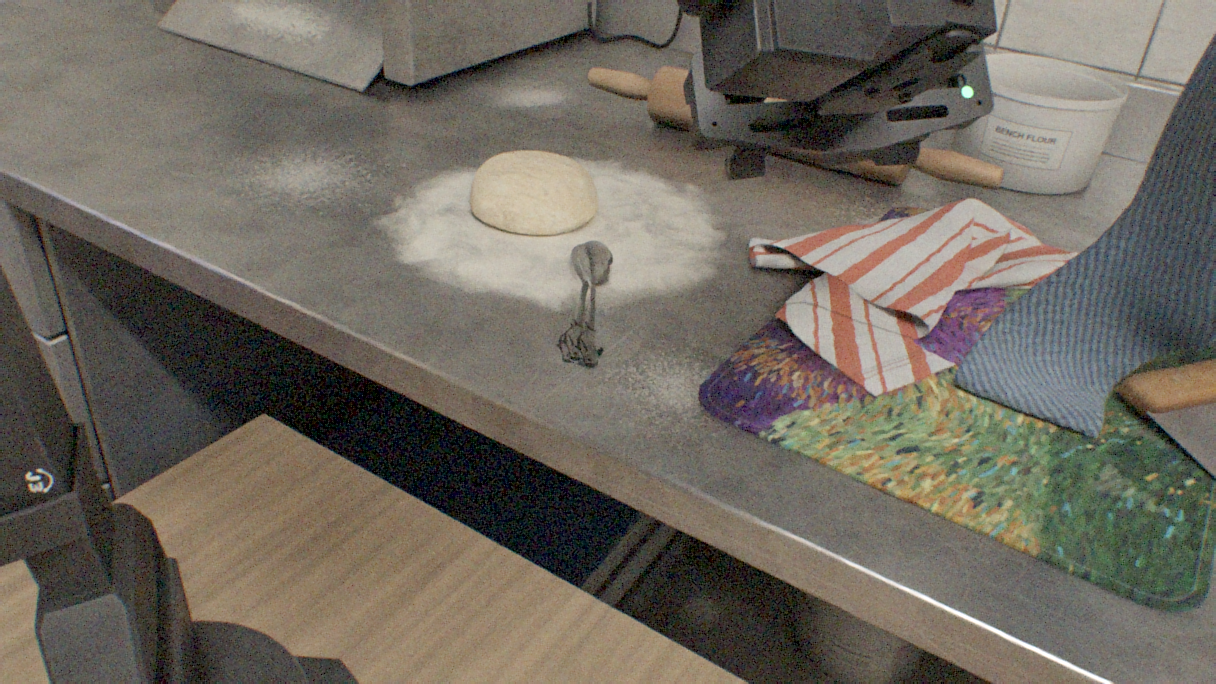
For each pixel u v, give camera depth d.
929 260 0.738
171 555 0.601
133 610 0.336
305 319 0.669
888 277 0.727
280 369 1.223
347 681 0.521
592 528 1.132
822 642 1.260
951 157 0.889
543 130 0.992
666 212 0.840
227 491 0.653
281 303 0.677
